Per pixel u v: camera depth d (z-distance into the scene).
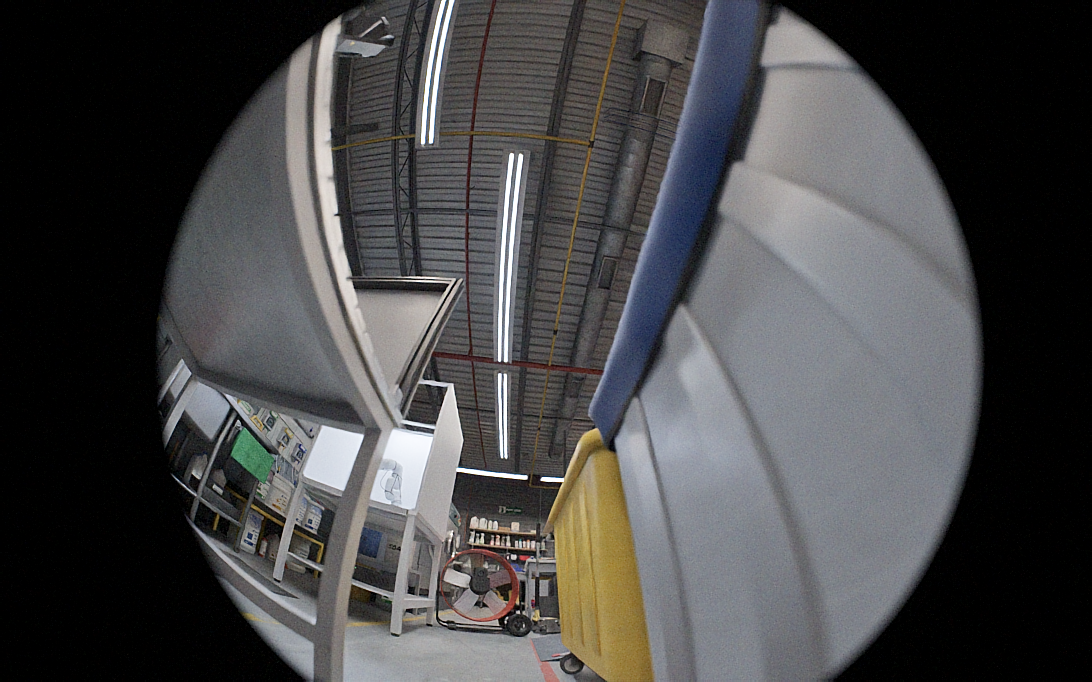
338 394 0.494
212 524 0.652
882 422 0.090
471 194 2.693
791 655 0.080
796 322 0.165
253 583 0.179
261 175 0.176
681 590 0.243
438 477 1.821
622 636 0.390
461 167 2.455
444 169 2.460
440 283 0.962
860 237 0.099
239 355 0.402
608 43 1.550
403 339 0.782
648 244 0.362
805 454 0.145
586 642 0.519
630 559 0.506
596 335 3.677
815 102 0.098
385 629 0.878
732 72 0.160
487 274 3.391
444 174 2.499
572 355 4.003
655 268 0.358
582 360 3.938
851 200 0.102
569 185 2.666
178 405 0.299
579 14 1.142
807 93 0.101
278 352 0.404
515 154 1.962
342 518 0.358
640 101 1.795
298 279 0.263
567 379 4.314
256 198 0.195
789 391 0.169
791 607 0.105
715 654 0.152
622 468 0.486
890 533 0.064
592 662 0.446
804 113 0.114
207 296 0.271
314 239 0.252
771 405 0.186
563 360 4.450
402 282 0.945
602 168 2.541
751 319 0.215
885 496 0.076
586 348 3.788
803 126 0.120
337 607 0.241
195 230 0.165
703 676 0.148
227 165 0.132
